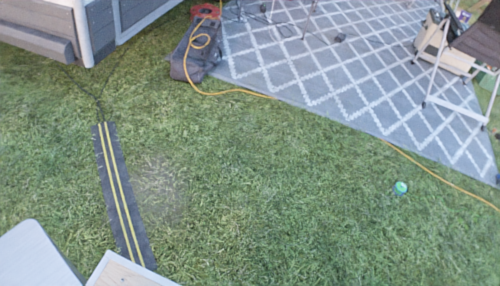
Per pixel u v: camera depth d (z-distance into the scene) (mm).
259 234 1398
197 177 1540
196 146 1662
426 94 2272
